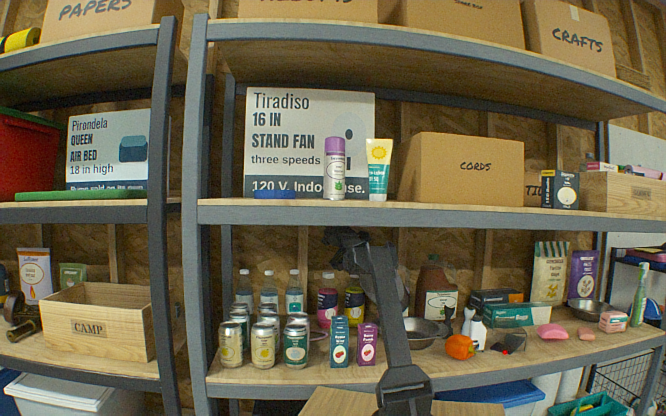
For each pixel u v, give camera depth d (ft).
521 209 3.056
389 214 2.947
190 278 2.871
